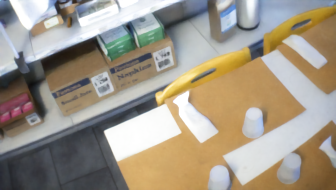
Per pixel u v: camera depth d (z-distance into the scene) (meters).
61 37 1.720
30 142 1.997
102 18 1.765
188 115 1.156
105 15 1.761
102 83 2.079
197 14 2.607
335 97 1.107
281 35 1.412
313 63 1.219
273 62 1.292
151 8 1.791
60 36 1.728
